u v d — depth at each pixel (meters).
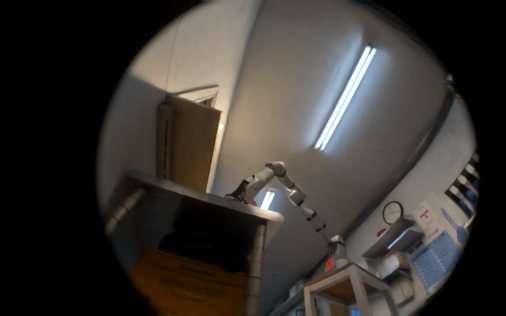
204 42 0.747
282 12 1.362
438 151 1.783
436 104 1.788
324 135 1.912
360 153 2.135
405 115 1.873
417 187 1.936
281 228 2.856
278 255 3.276
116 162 0.472
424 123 1.919
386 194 2.370
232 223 0.639
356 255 2.550
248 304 0.392
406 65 1.585
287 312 3.968
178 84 0.691
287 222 2.781
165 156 0.717
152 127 0.620
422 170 1.935
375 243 1.989
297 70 1.640
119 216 0.425
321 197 2.508
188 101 0.650
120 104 0.407
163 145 0.691
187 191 0.581
